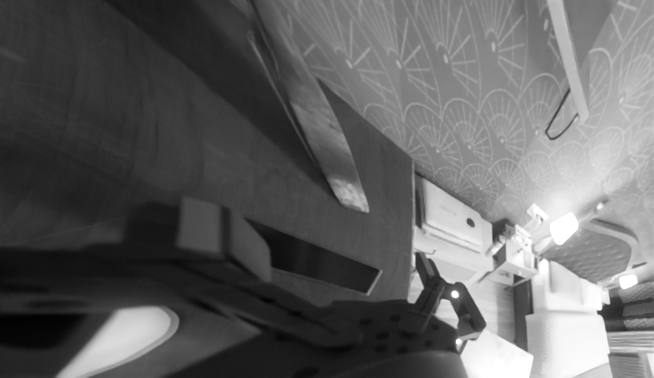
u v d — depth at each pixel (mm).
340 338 71
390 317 93
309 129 264
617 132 871
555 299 1625
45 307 72
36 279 68
